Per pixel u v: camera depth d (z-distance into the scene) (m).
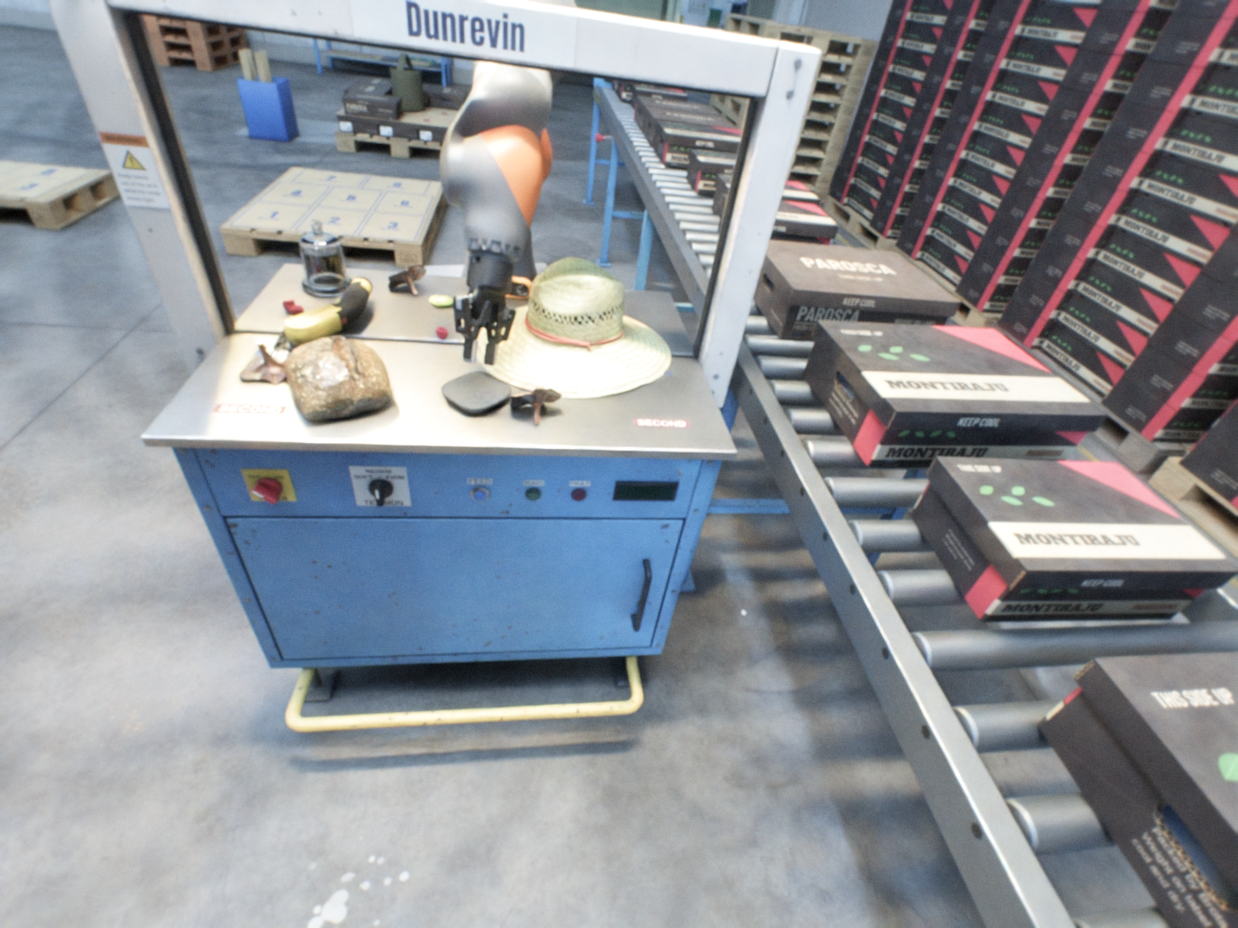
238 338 1.064
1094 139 2.938
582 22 0.821
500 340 1.018
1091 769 0.599
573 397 1.055
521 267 1.614
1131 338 2.687
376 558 1.078
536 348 1.105
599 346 1.125
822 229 1.742
